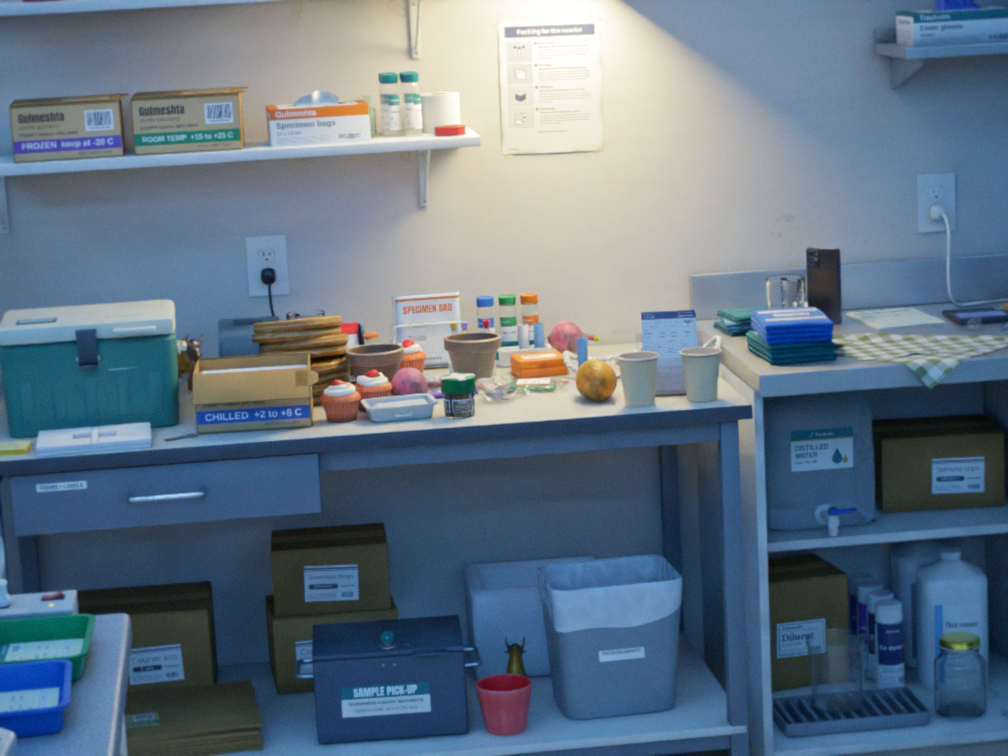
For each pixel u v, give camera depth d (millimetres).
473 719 4673
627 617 4593
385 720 4564
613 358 4844
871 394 5166
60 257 4926
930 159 5113
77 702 2761
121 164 4674
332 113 4756
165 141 4704
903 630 5140
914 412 5185
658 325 4559
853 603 5186
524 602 4880
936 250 5153
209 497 4336
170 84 4888
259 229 4965
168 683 4837
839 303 4952
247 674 5029
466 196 5006
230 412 4390
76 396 4436
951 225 5141
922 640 4991
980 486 4987
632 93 5008
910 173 5114
